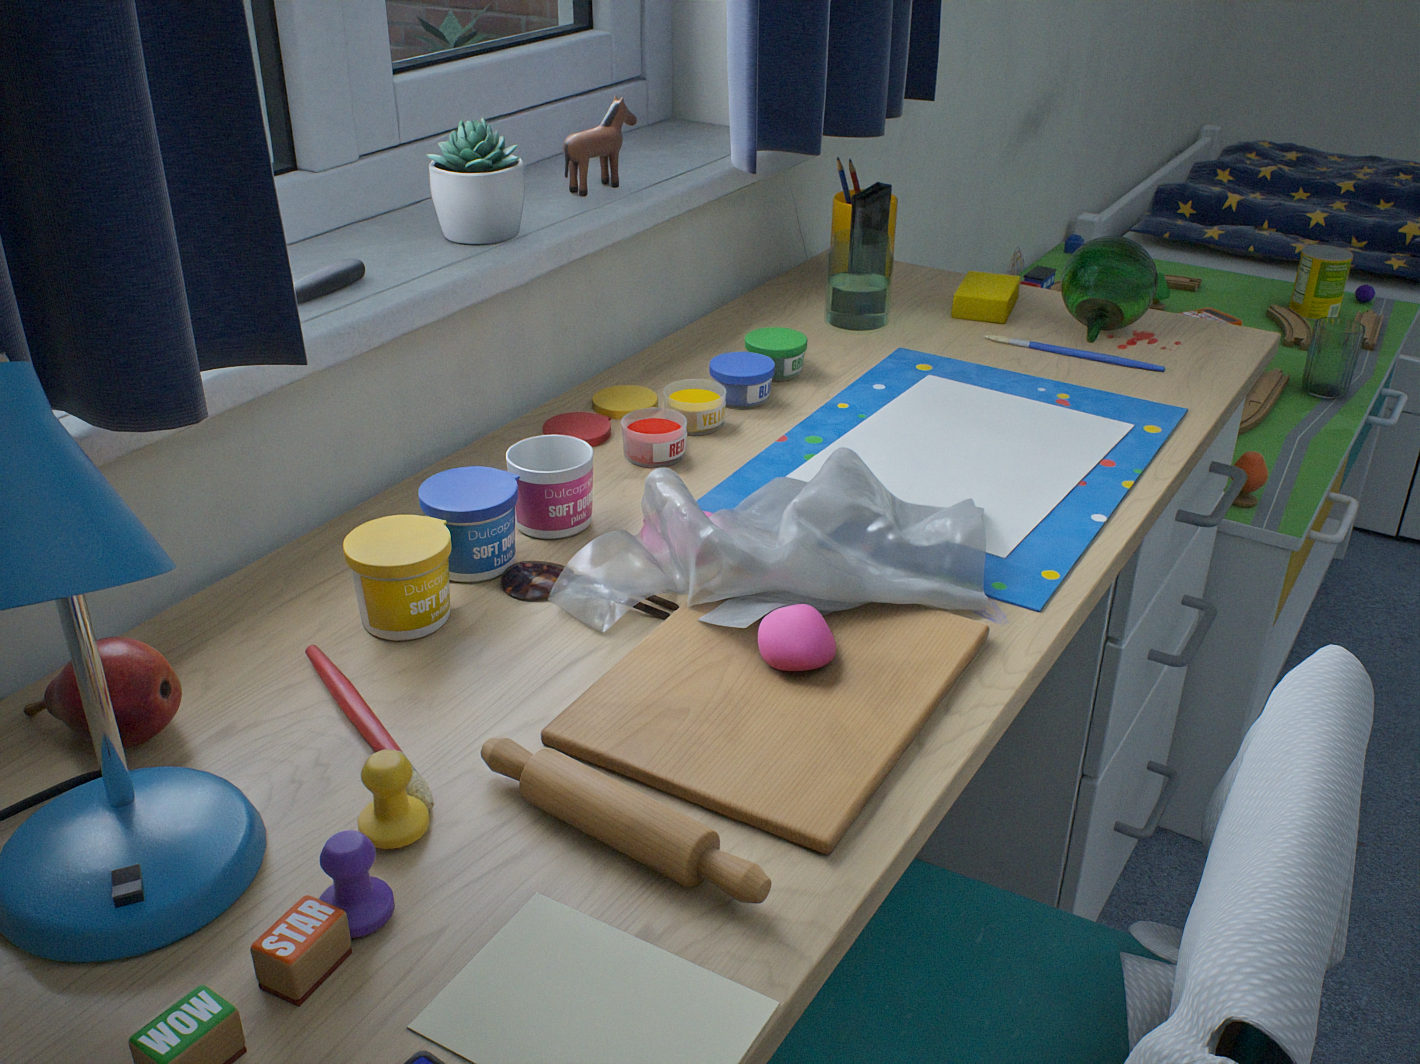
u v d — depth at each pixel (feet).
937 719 2.861
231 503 3.395
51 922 2.256
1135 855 5.911
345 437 3.673
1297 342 6.901
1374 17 9.970
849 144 5.759
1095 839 4.760
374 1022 2.162
